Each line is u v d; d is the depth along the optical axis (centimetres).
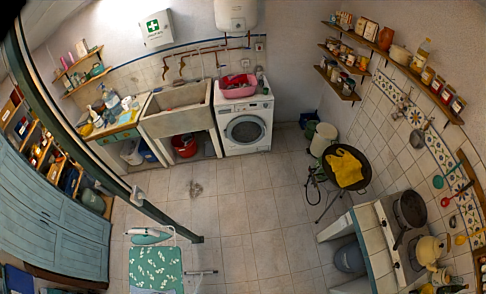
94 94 148.7
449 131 62.8
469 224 47.7
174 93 180.0
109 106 141.2
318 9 129.1
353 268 119.9
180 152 213.2
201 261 158.8
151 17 99.2
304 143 245.6
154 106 176.5
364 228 89.1
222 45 153.0
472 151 47.0
